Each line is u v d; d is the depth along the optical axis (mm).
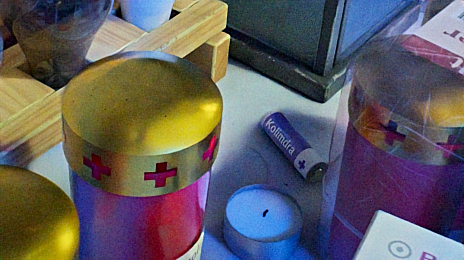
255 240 379
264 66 515
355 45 517
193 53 501
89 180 294
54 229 243
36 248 236
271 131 457
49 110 394
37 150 387
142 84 302
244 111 486
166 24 469
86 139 285
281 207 402
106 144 282
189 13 481
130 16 464
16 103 396
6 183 254
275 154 456
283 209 401
